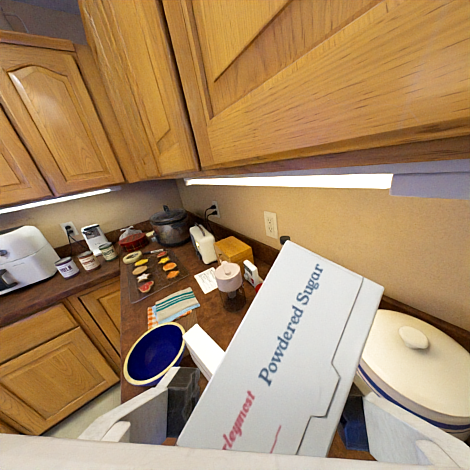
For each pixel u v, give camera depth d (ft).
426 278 1.146
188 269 2.842
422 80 0.240
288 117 0.424
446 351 0.809
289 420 0.186
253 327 0.226
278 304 0.232
